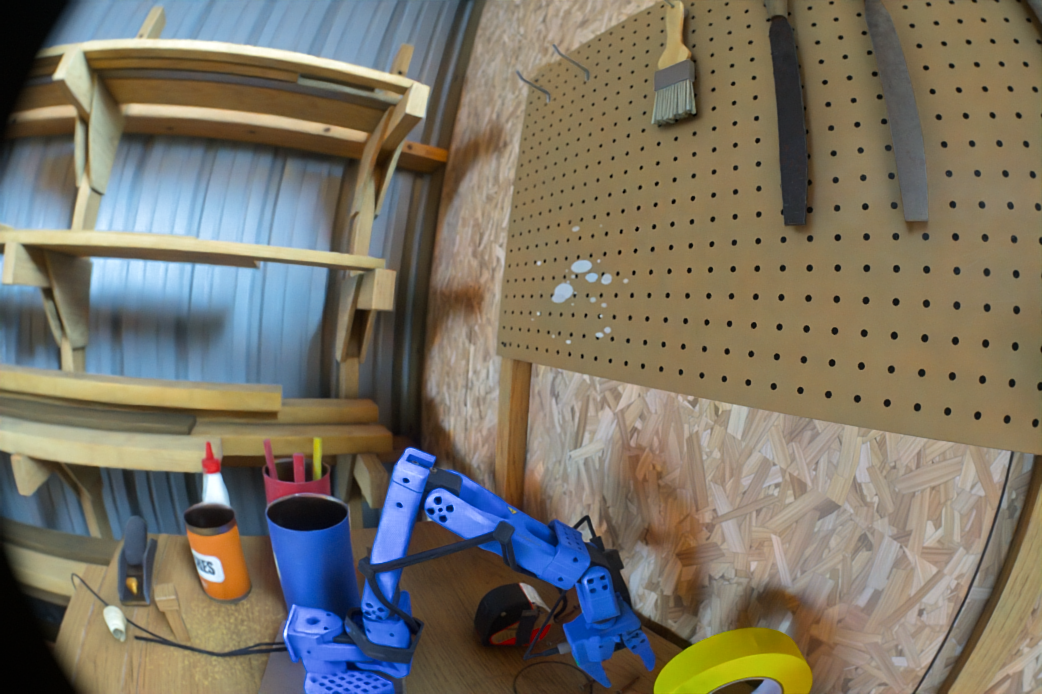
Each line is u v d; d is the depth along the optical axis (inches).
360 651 10.21
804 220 11.31
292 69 20.27
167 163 24.98
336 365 41.56
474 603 18.09
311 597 12.76
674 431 18.29
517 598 15.37
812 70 11.65
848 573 11.54
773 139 13.15
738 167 14.34
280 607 13.26
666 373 16.68
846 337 11.27
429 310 42.67
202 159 28.13
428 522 26.22
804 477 13.51
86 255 14.51
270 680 8.39
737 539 15.32
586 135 21.33
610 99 19.98
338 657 9.79
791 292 12.78
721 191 14.94
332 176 38.91
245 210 32.82
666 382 16.66
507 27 35.29
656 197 17.44
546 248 23.50
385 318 45.16
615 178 19.45
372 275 25.96
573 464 23.46
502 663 13.94
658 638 16.48
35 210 11.62
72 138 13.87
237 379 33.72
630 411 20.38
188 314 29.68
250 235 33.51
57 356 16.57
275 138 31.90
